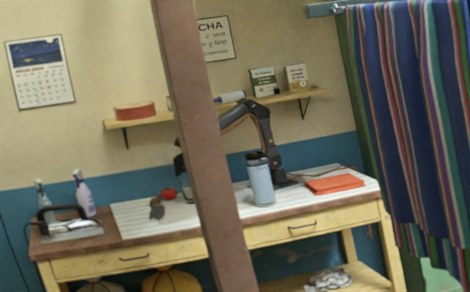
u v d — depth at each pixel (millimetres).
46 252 2702
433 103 1521
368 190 3150
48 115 3335
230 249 1893
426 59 1521
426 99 1537
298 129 3723
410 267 3499
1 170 3245
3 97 3270
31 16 3332
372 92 1792
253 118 3392
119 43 3460
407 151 1701
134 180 3449
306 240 3707
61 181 3335
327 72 3784
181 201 3306
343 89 3808
